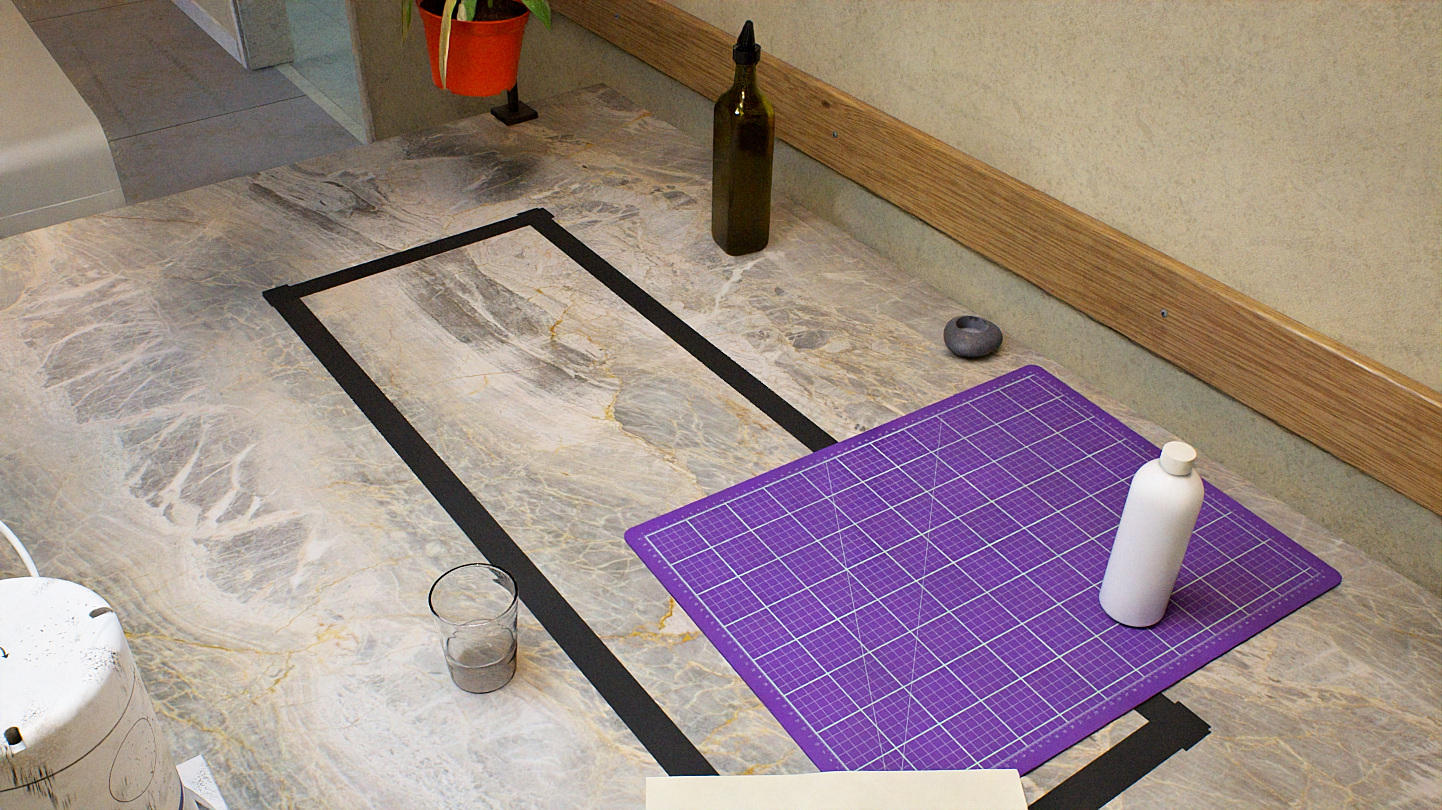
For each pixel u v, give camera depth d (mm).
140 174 3724
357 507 1343
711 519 1332
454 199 1902
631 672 1167
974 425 1470
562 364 1561
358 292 1687
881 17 1734
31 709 748
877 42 1758
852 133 1837
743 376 1546
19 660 778
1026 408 1498
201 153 3842
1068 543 1311
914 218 1825
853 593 1248
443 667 1168
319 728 1110
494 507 1347
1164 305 1485
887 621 1219
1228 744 1112
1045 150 1579
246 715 1120
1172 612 1234
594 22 2324
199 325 1618
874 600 1241
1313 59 1254
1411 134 1202
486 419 1469
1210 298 1428
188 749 1090
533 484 1378
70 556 1277
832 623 1215
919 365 1572
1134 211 1500
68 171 1954
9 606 814
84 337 1592
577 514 1340
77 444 1421
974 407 1498
